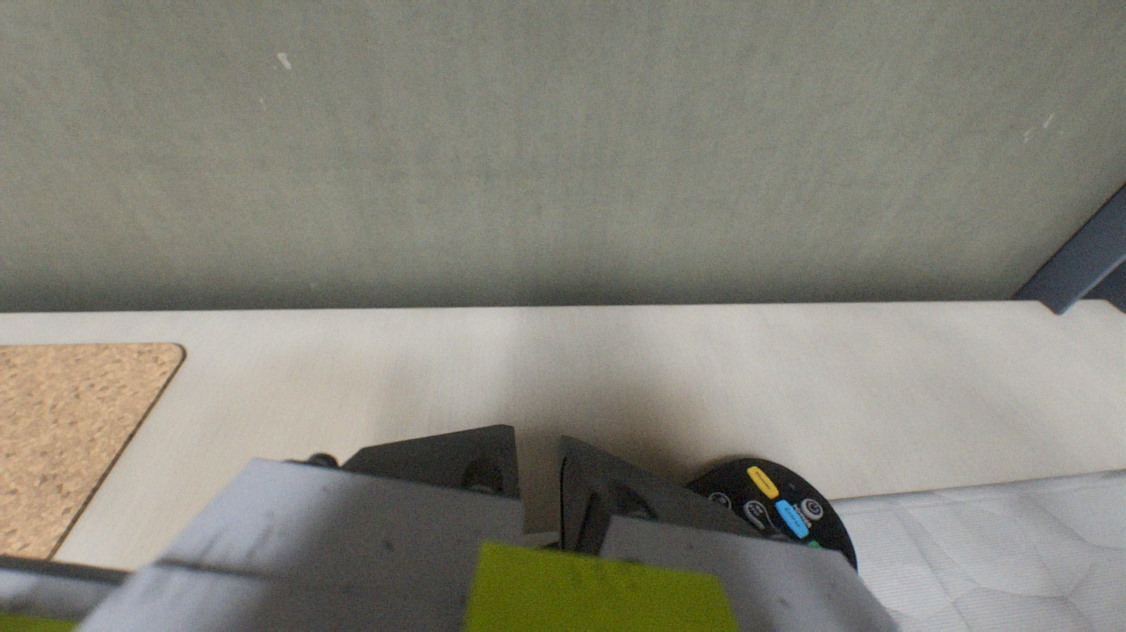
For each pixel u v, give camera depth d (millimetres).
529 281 299
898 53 216
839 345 282
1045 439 240
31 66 194
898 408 250
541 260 287
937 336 293
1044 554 196
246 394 235
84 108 207
